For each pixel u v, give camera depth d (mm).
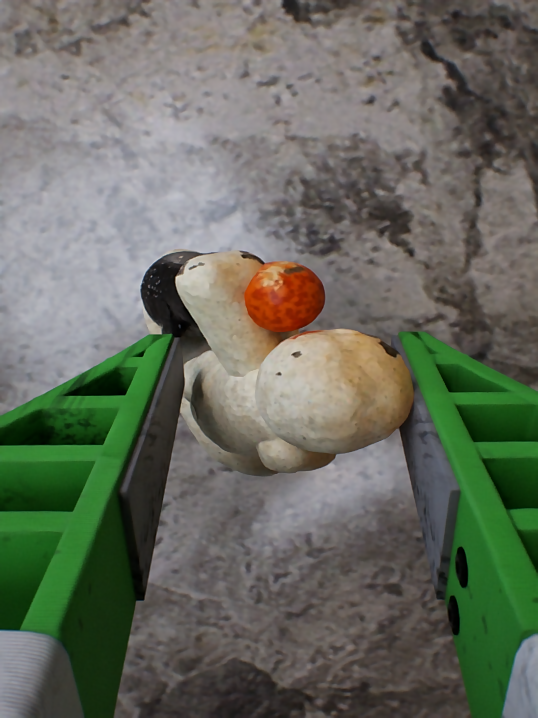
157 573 263
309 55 238
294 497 257
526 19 233
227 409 122
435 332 247
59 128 244
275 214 245
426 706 265
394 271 245
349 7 235
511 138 238
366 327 248
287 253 246
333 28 236
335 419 105
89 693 73
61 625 65
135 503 90
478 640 78
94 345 253
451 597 90
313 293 113
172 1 237
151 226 247
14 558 80
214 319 114
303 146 241
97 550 77
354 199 243
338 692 266
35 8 239
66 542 76
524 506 95
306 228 245
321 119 240
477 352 248
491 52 235
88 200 247
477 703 79
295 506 257
